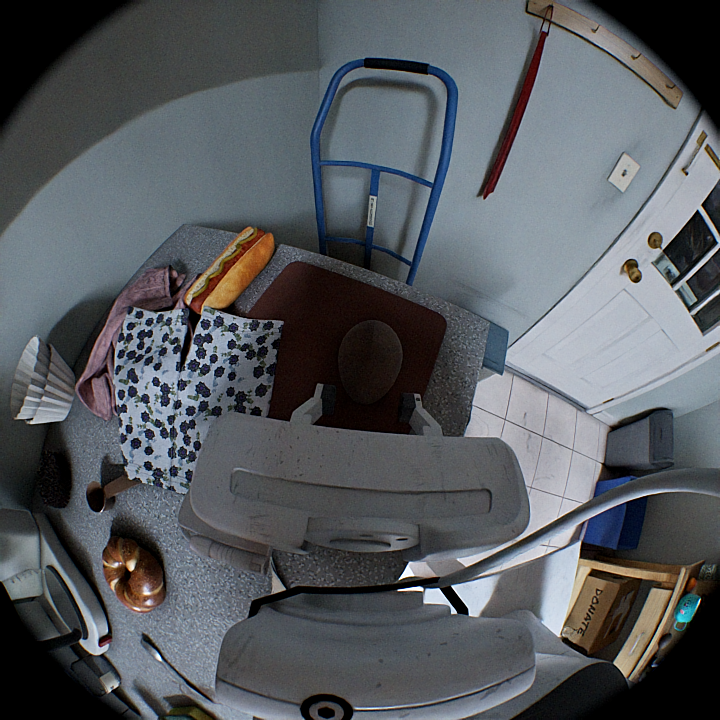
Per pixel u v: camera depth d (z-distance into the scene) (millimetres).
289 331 266
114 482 164
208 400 226
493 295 916
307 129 528
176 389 217
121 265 284
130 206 242
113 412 214
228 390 232
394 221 840
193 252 333
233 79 224
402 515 102
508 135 356
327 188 810
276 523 90
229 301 261
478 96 315
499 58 184
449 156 374
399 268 1052
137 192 239
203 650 96
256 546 89
